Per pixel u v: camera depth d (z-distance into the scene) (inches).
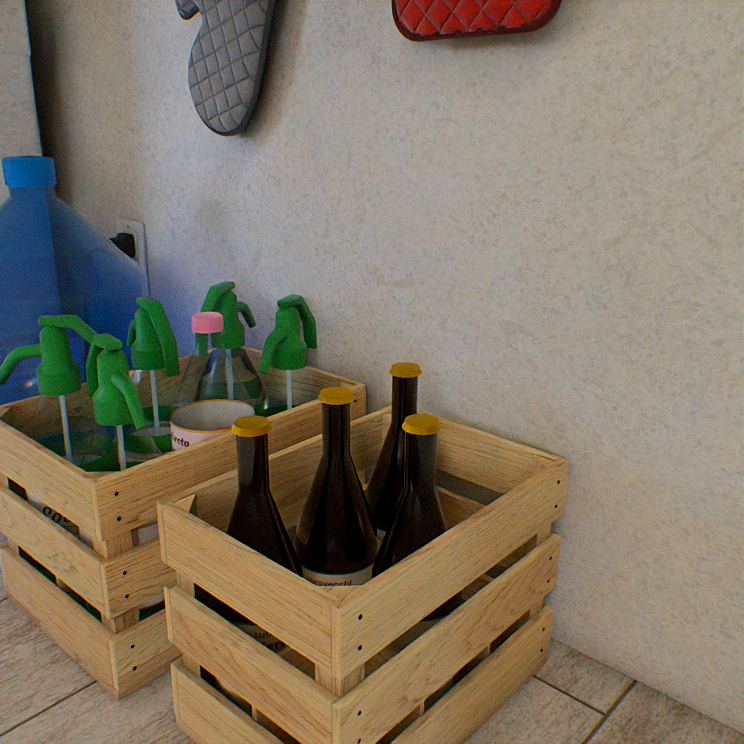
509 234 30.80
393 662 23.61
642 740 28.78
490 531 26.05
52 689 30.85
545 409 31.60
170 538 26.02
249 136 39.71
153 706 30.06
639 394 28.69
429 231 33.42
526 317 31.17
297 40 35.94
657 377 28.07
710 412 27.08
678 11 24.73
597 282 28.76
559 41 27.57
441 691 27.58
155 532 30.57
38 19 50.74
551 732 29.08
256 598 23.31
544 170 29.13
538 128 28.89
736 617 28.22
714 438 27.20
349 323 38.04
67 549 30.13
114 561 28.56
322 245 38.02
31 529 32.19
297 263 39.54
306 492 31.24
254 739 25.41
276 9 36.36
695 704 30.19
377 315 36.65
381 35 32.68
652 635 30.75
